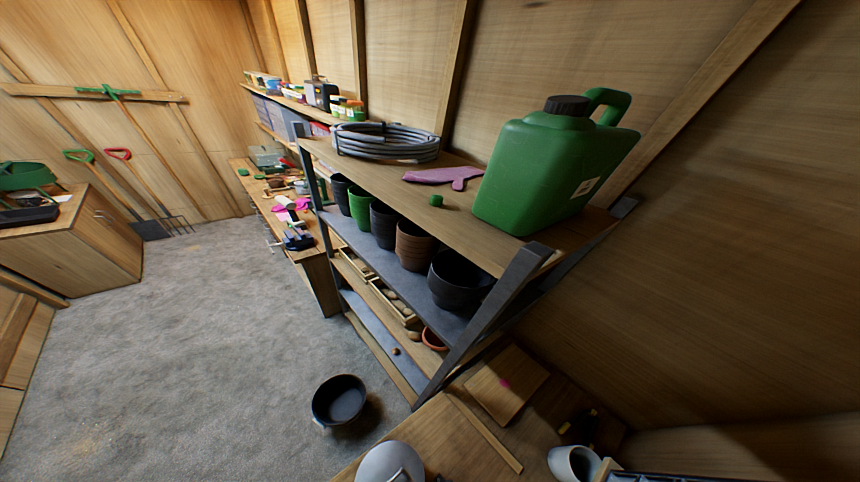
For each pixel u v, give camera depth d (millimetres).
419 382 1114
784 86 351
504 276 330
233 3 1779
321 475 1127
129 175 2086
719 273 488
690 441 620
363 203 799
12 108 1559
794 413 493
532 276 324
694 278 521
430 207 462
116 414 1230
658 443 689
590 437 721
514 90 635
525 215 359
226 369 1463
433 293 585
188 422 1235
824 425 447
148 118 1925
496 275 343
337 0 1013
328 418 1281
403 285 713
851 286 380
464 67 713
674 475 324
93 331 1566
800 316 432
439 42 740
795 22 326
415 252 663
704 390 599
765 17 320
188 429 1212
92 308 1698
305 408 1340
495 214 398
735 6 353
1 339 1250
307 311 1871
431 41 759
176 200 2403
